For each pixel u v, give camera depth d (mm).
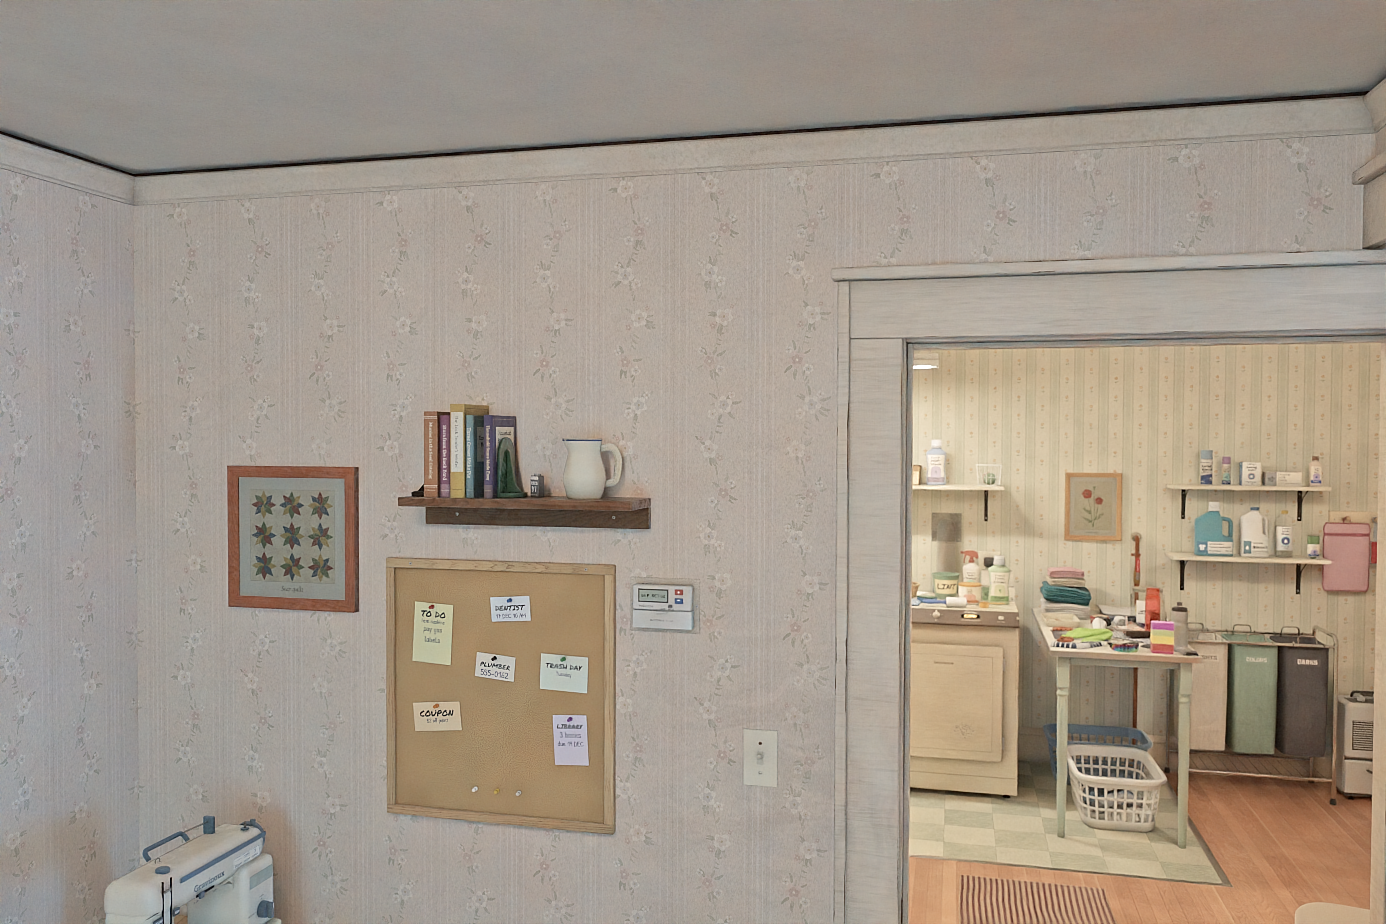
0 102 2000
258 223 2464
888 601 2121
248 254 2472
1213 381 6017
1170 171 1994
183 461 2528
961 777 5645
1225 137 1964
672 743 2254
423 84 1890
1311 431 5903
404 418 2386
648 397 2249
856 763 2144
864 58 1754
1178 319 1980
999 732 5551
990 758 5565
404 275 2378
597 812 2284
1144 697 6144
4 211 2201
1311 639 5848
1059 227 2044
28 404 2263
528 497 2241
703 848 2243
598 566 2264
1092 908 4288
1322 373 5883
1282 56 1739
